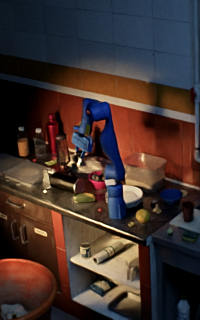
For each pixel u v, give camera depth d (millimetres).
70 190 3968
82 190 4014
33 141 4787
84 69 4203
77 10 4038
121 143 4241
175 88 3772
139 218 3600
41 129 4725
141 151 4151
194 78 3663
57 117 4558
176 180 4047
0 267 3649
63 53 4272
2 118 4988
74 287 4228
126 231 3559
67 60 4273
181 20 3554
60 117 4537
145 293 3708
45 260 4265
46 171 4117
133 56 3887
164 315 3767
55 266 4208
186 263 3452
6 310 3644
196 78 3590
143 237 3491
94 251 4171
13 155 4583
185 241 3428
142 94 3958
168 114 3884
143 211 3603
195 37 3485
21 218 4251
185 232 3447
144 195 3922
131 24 3799
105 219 3696
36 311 3204
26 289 3677
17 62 4615
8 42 4597
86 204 3870
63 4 4097
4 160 4466
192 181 3963
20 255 4446
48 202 3920
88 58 4139
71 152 4562
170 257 3516
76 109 4398
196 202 3800
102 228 3664
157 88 3861
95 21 3976
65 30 4176
